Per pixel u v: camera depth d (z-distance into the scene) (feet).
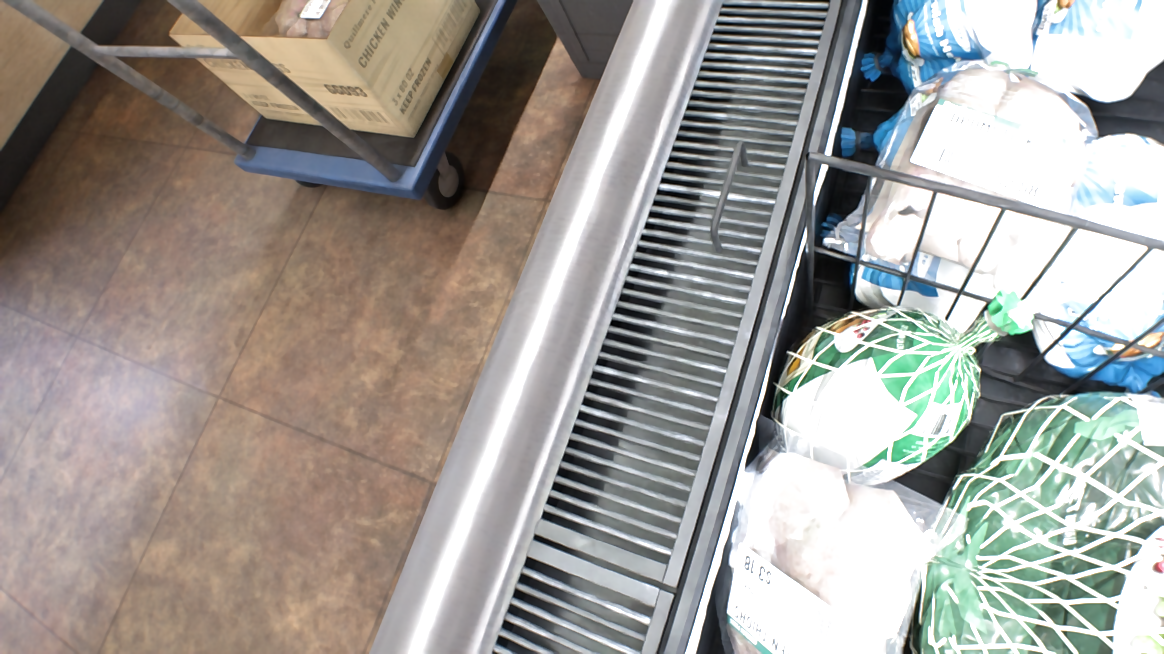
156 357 4.877
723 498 1.350
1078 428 1.201
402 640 0.495
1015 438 1.299
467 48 4.135
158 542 4.203
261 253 4.948
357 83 3.533
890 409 1.296
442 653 0.485
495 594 0.504
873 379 1.309
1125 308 1.309
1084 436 1.185
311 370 4.356
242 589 3.873
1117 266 1.293
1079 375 1.504
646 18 0.669
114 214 5.777
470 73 4.085
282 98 4.062
